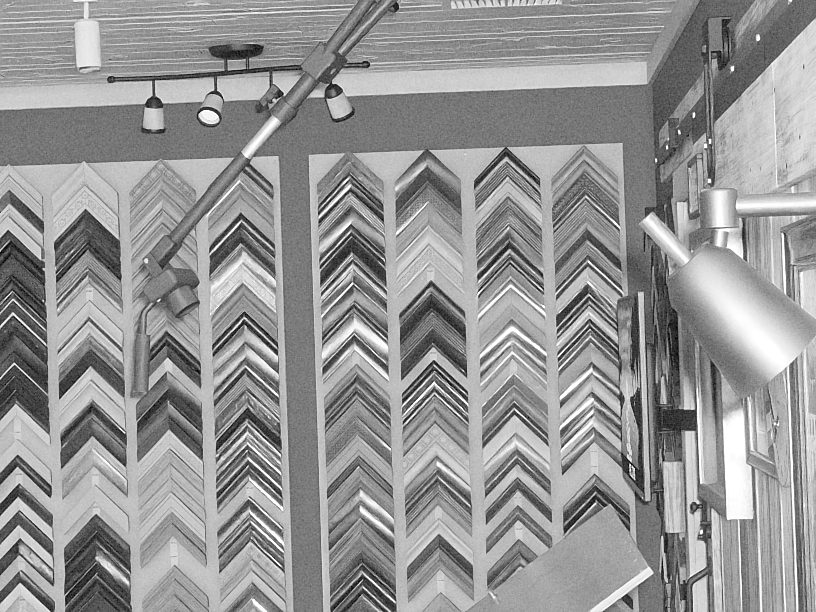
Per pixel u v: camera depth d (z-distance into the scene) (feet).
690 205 14.924
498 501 21.907
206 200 12.475
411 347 21.972
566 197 21.897
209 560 22.119
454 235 21.988
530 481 21.859
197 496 22.083
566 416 21.887
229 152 22.208
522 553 21.883
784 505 11.271
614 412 21.854
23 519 22.162
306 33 19.153
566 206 21.915
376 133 22.130
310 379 22.130
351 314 22.022
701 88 15.818
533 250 21.908
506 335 21.923
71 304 22.233
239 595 22.043
